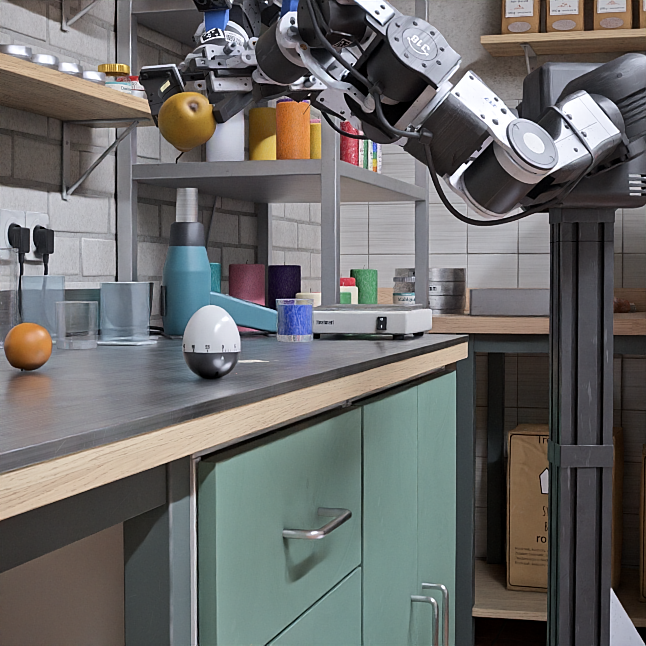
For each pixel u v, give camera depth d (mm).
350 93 1202
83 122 2309
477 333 3333
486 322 3281
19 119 2173
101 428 867
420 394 1988
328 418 1493
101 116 2256
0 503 743
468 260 3944
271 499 1287
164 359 1593
